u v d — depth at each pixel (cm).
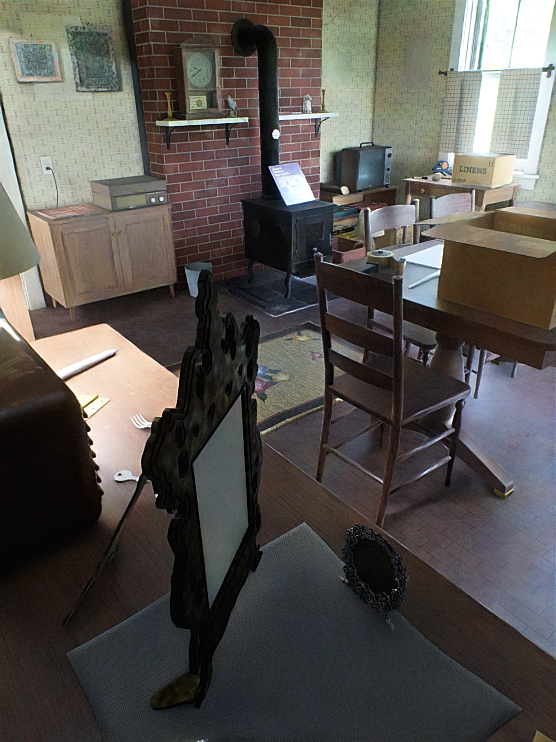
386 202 545.4
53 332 363.6
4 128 350.1
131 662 53.0
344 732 47.0
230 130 406.9
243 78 403.9
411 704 49.0
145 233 385.7
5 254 87.5
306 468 228.6
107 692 50.4
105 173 400.8
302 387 289.1
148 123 389.8
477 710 48.4
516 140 424.5
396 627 56.0
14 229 90.1
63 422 60.5
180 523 39.8
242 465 54.1
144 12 350.5
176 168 396.5
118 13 368.8
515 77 412.8
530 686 50.3
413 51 483.4
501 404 271.8
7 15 331.8
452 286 184.0
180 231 416.4
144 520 70.7
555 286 157.4
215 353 42.5
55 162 377.4
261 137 400.8
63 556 65.5
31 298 398.0
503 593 170.6
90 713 48.8
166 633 55.8
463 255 177.1
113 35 371.6
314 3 418.0
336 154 515.7
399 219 254.5
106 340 122.4
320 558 64.4
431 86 479.7
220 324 42.8
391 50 500.6
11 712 49.0
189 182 406.7
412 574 62.2
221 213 433.0
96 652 54.1
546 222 182.7
